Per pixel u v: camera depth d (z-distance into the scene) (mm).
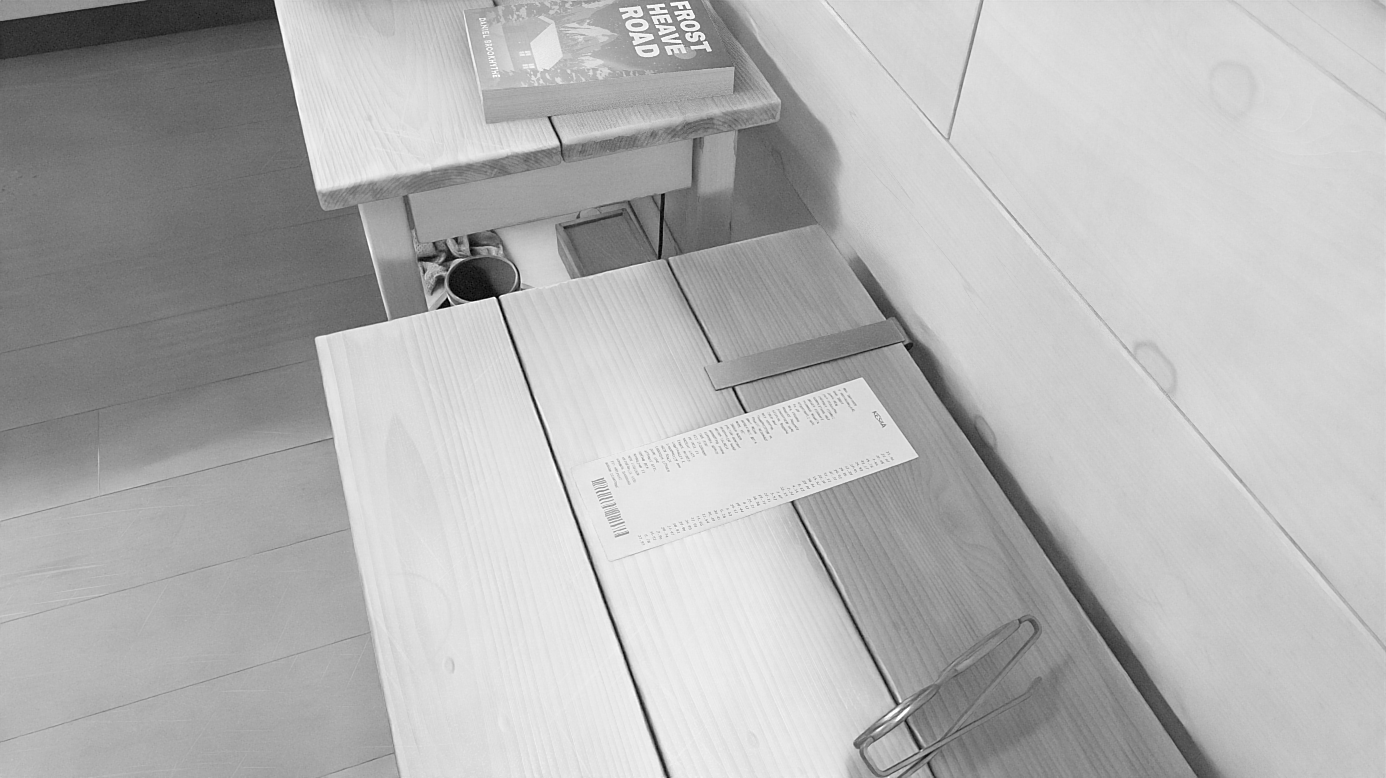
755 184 1114
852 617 647
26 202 1579
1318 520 509
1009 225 690
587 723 594
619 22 871
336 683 1097
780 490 702
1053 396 691
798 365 775
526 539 672
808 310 815
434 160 783
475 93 840
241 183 1623
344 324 1434
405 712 595
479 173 796
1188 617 617
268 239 1541
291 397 1347
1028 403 721
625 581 654
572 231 1210
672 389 758
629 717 597
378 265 855
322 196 763
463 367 766
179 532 1211
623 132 816
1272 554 541
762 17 987
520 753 582
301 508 1237
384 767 1041
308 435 1308
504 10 879
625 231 1212
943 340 812
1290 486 521
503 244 1249
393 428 728
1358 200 446
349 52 873
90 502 1234
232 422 1317
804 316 811
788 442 729
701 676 614
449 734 587
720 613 642
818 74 904
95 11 1818
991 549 678
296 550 1200
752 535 679
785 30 945
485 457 714
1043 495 732
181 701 1079
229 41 1881
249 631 1132
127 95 1765
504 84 801
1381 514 474
